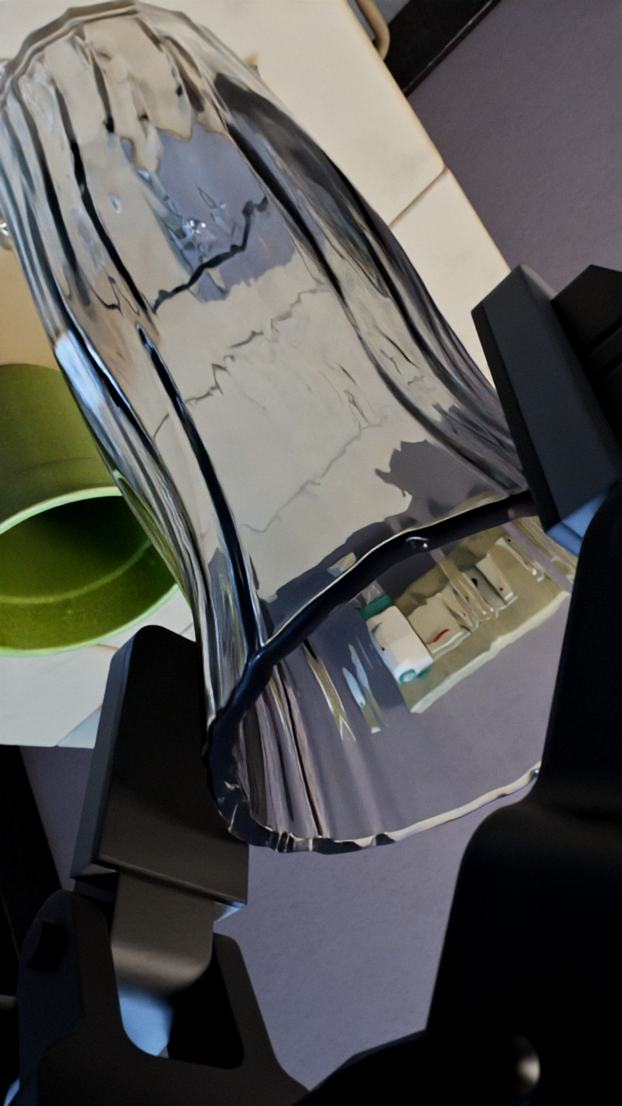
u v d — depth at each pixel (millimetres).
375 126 394
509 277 82
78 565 430
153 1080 77
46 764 978
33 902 854
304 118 374
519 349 75
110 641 637
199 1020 96
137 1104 74
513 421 70
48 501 323
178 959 96
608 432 64
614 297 74
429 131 902
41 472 341
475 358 574
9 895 837
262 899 784
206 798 111
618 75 795
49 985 88
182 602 642
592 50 817
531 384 71
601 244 761
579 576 55
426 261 480
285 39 343
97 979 85
